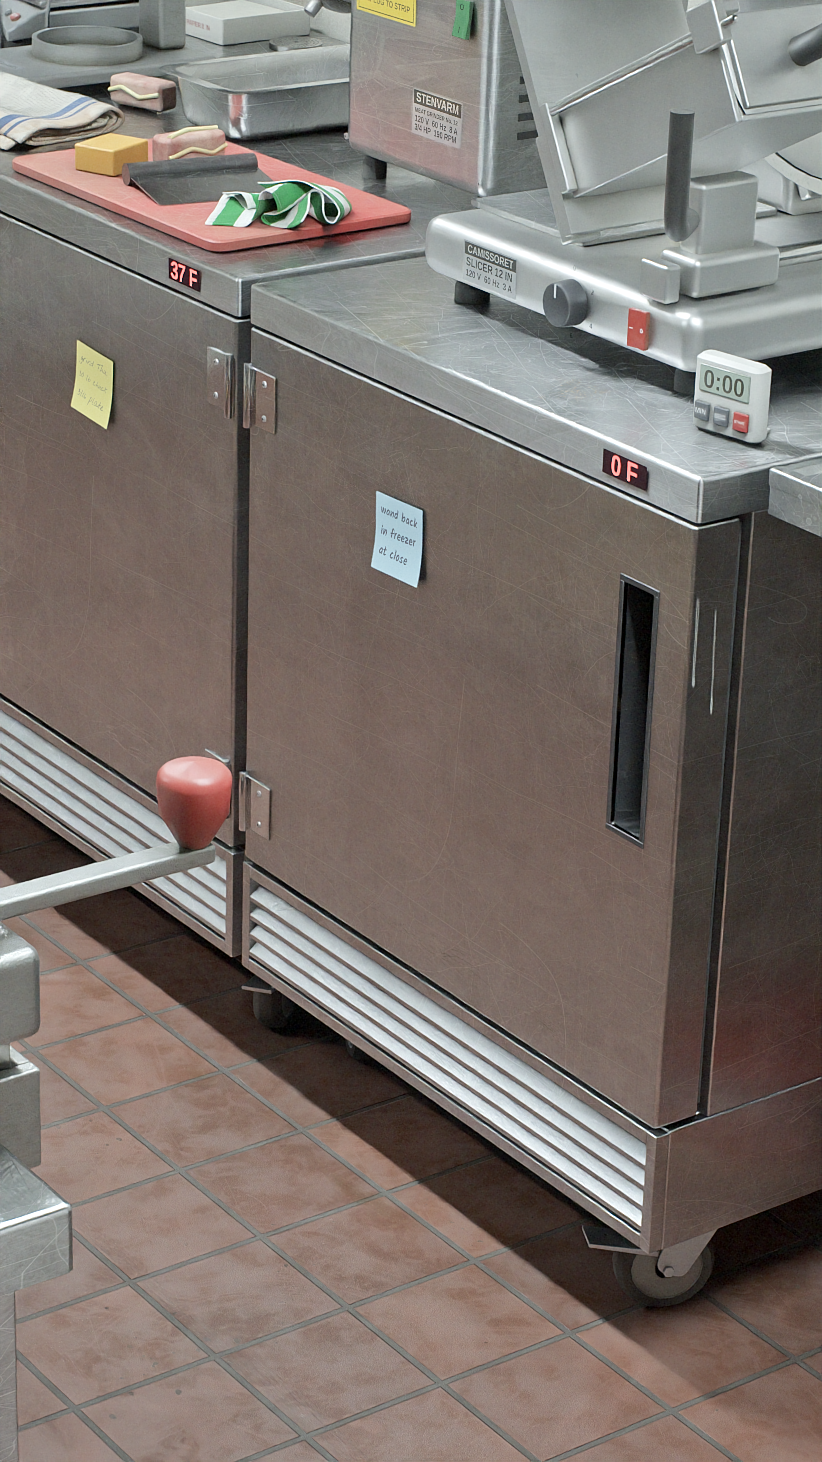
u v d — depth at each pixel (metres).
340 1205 3.444
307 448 3.317
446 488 3.134
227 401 3.405
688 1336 3.241
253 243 3.460
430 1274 3.329
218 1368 3.167
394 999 3.422
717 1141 3.133
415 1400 3.129
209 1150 3.538
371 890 3.394
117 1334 3.215
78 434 3.693
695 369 3.007
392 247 3.483
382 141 3.690
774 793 3.014
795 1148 3.204
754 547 2.890
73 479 3.724
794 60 2.949
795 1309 3.291
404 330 3.205
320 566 3.343
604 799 3.034
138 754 3.736
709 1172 3.141
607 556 2.953
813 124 3.026
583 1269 3.346
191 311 3.442
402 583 3.229
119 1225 3.396
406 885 3.338
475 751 3.187
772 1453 3.069
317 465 3.308
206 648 3.563
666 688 2.924
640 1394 3.149
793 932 3.095
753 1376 3.182
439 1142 3.568
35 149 3.830
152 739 3.702
